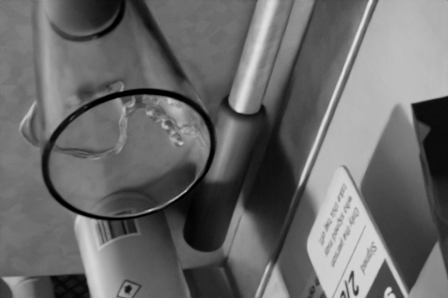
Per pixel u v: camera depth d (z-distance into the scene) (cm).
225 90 72.6
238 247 82.4
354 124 65.4
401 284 53.0
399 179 60.4
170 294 70.0
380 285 54.9
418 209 58.5
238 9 68.2
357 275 57.2
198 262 84.3
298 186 72.2
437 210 12.5
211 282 104.2
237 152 72.3
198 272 104.8
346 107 66.4
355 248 57.4
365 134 64.1
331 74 67.4
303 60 71.3
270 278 77.6
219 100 73.1
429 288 35.9
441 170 12.2
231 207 76.0
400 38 60.2
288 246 74.6
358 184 65.0
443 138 12.7
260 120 71.4
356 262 57.3
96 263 72.9
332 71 67.3
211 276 104.8
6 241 76.8
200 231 77.1
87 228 75.2
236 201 76.1
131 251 72.1
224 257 84.7
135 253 72.0
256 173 79.1
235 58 70.9
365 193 64.1
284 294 75.3
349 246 58.1
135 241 72.8
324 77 68.4
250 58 68.4
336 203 59.5
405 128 59.7
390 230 61.3
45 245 78.2
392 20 61.0
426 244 57.7
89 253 74.0
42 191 74.4
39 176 73.4
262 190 77.9
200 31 68.6
